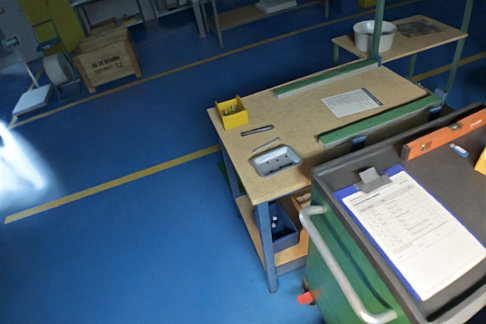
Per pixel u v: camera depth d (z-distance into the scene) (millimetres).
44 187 2541
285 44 3721
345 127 1025
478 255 539
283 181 943
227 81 3294
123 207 2160
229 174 1597
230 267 1634
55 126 3372
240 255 1677
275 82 3055
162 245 1839
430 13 3655
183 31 4988
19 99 4342
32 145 3159
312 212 798
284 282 1504
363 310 564
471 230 589
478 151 745
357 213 699
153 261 1764
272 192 919
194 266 1685
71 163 2730
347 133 999
